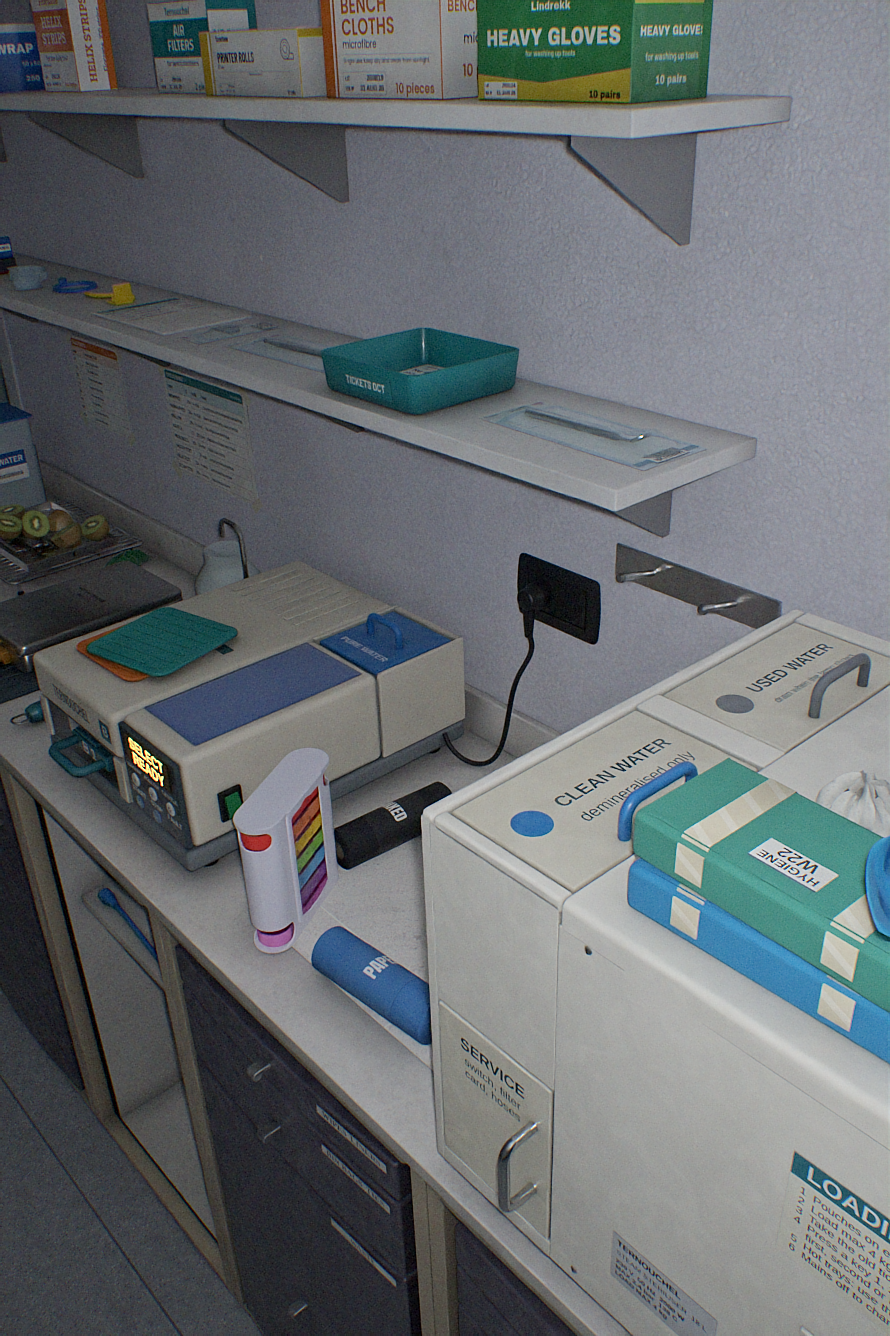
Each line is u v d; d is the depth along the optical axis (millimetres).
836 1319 649
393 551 1650
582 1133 788
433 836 800
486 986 817
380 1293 1230
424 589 1625
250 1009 1204
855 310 993
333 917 1297
